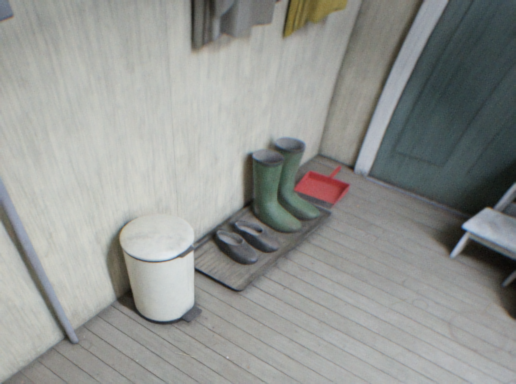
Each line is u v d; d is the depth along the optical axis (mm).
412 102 1980
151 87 1322
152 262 1499
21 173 1184
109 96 1232
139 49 1215
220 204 2057
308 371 1688
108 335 1815
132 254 1499
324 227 2147
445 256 2018
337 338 1773
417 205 2230
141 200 1625
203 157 1736
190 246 1514
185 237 1514
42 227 1360
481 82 1824
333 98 2197
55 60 1064
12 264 1364
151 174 1576
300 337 1781
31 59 1025
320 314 1844
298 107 2019
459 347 1731
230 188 2034
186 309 1809
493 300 1862
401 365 1692
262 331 1803
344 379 1664
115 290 1858
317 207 2195
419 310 1841
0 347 1557
